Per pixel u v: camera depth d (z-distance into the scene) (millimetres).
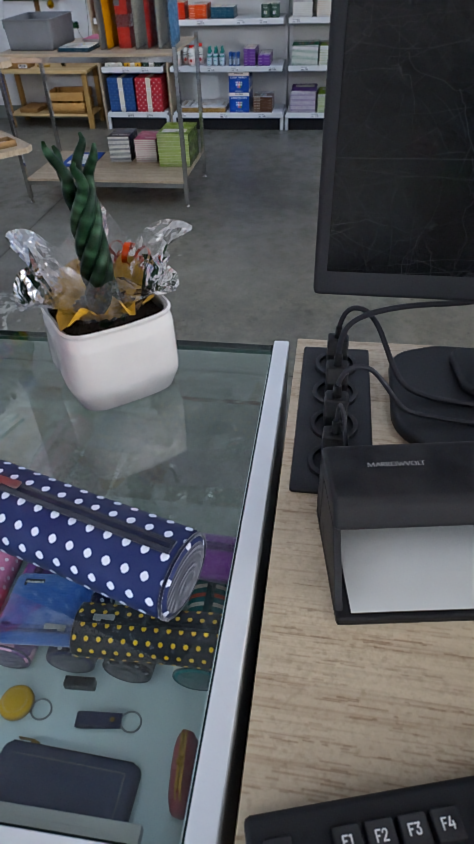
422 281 496
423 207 456
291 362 2372
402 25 385
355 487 438
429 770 368
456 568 468
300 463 572
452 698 402
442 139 424
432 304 573
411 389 624
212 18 4636
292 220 3519
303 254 3150
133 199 3883
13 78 5483
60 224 3586
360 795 344
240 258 3138
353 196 460
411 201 455
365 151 437
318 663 423
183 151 3526
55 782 727
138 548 430
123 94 5078
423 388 640
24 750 758
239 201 3793
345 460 460
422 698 402
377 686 409
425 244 475
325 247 491
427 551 481
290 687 410
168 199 3863
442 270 486
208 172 4264
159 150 3820
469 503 429
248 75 4837
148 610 423
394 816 333
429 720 391
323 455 470
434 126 419
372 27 388
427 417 593
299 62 4736
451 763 371
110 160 4025
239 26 4911
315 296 2789
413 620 439
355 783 364
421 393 621
